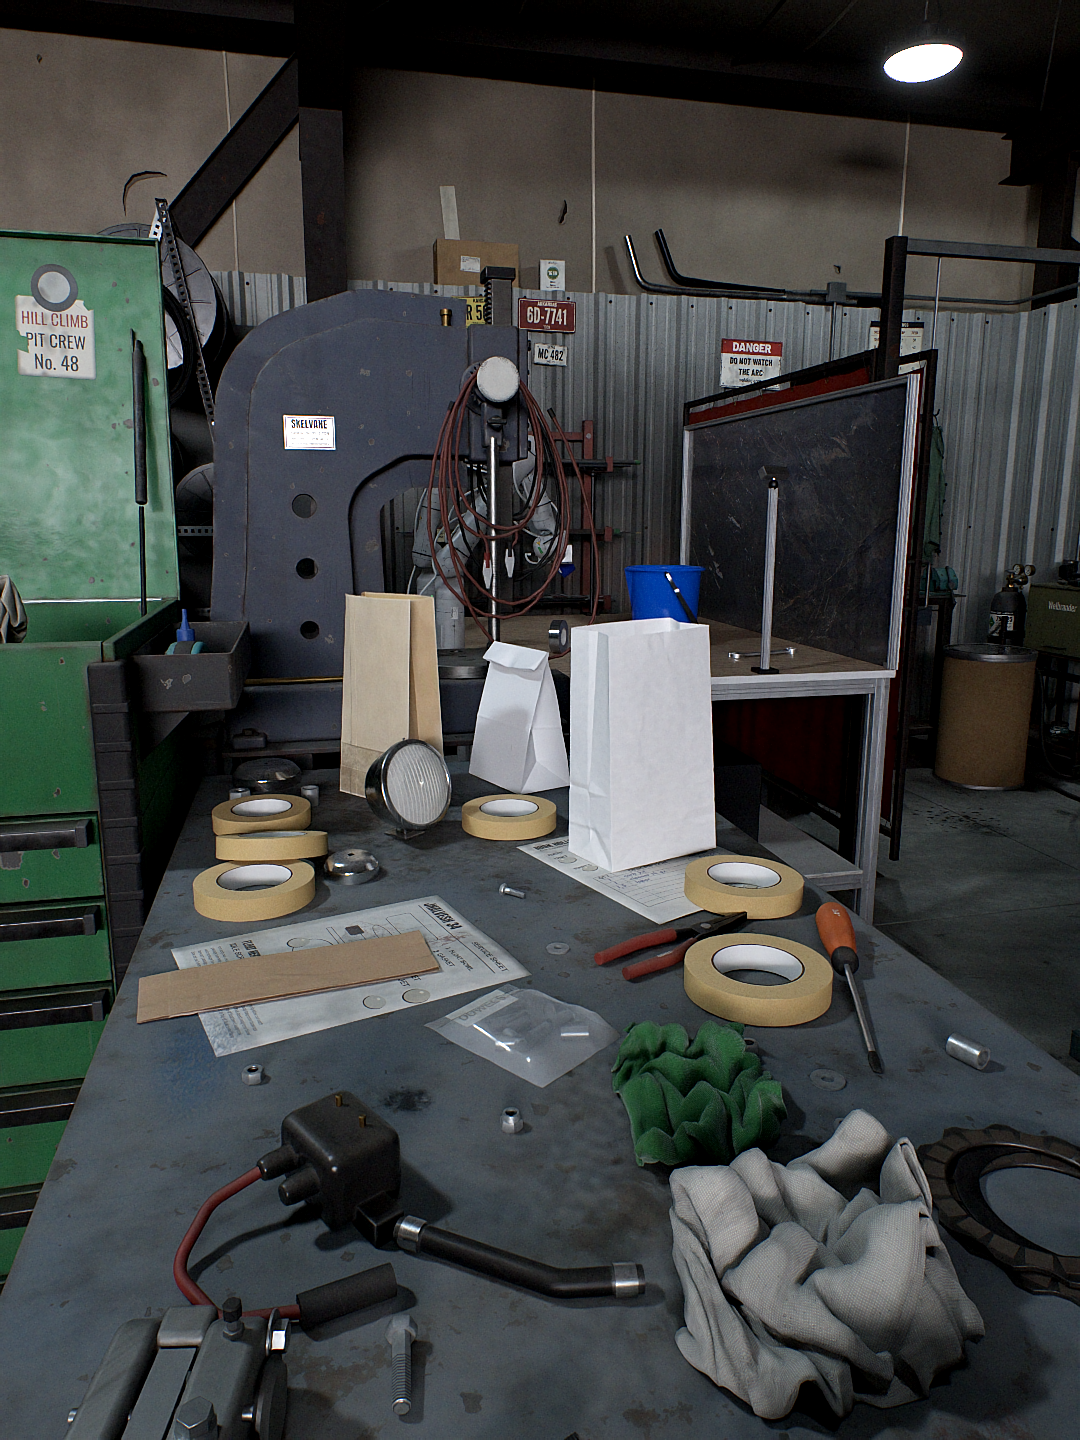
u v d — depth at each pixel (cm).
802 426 331.0
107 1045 76.6
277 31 438.6
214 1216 58.0
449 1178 61.4
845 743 343.0
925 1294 45.6
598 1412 45.4
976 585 592.5
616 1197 59.7
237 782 147.2
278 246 480.0
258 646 173.6
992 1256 54.1
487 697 154.0
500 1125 66.5
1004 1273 53.8
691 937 96.3
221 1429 37.9
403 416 171.9
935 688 497.0
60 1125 118.2
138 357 156.4
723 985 81.1
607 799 111.7
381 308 171.4
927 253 309.8
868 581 295.7
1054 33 447.9
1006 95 536.2
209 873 106.6
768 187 530.4
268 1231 56.8
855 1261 49.1
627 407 521.3
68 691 108.8
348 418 169.8
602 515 528.6
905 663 337.4
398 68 478.1
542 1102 69.3
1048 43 496.8
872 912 299.1
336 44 371.3
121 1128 66.3
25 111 444.8
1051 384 538.3
